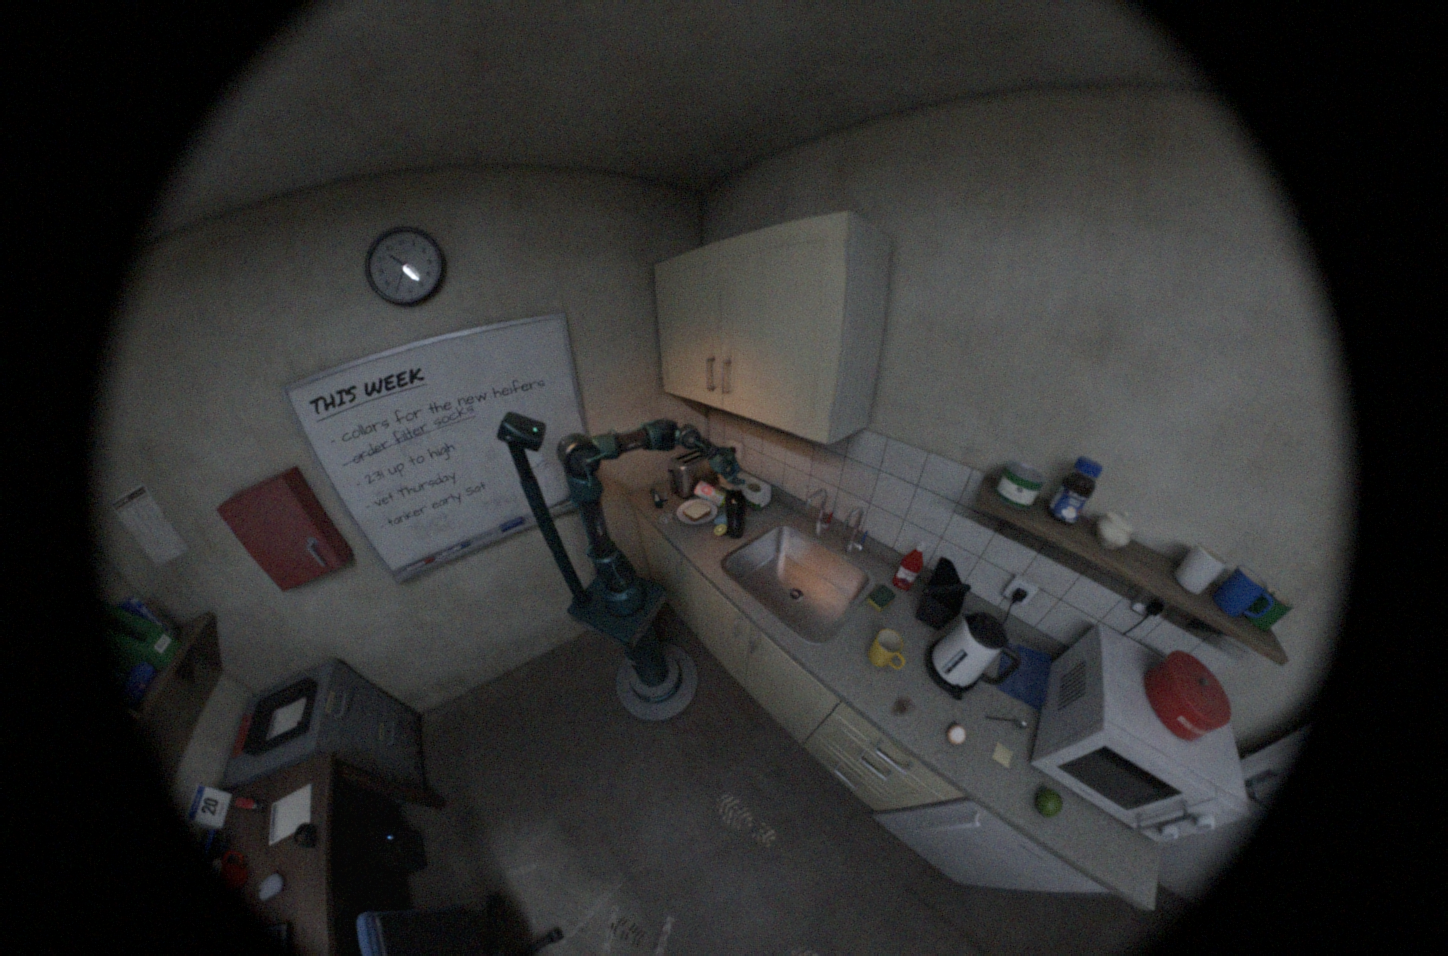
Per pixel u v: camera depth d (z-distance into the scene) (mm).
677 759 1107
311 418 502
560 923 433
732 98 475
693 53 317
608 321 1136
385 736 707
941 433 779
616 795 937
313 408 499
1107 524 386
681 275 1013
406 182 439
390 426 712
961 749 471
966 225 494
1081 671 407
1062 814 252
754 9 206
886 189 591
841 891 569
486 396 924
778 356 825
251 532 363
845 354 697
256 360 319
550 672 1458
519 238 769
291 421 457
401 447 761
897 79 326
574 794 912
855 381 787
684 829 831
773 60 335
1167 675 214
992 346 579
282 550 454
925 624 813
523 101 363
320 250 355
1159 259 197
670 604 1804
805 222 581
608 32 234
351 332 526
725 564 1113
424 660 1024
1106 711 267
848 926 446
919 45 217
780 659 910
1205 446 219
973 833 396
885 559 1077
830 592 1162
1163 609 302
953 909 392
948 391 720
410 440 778
